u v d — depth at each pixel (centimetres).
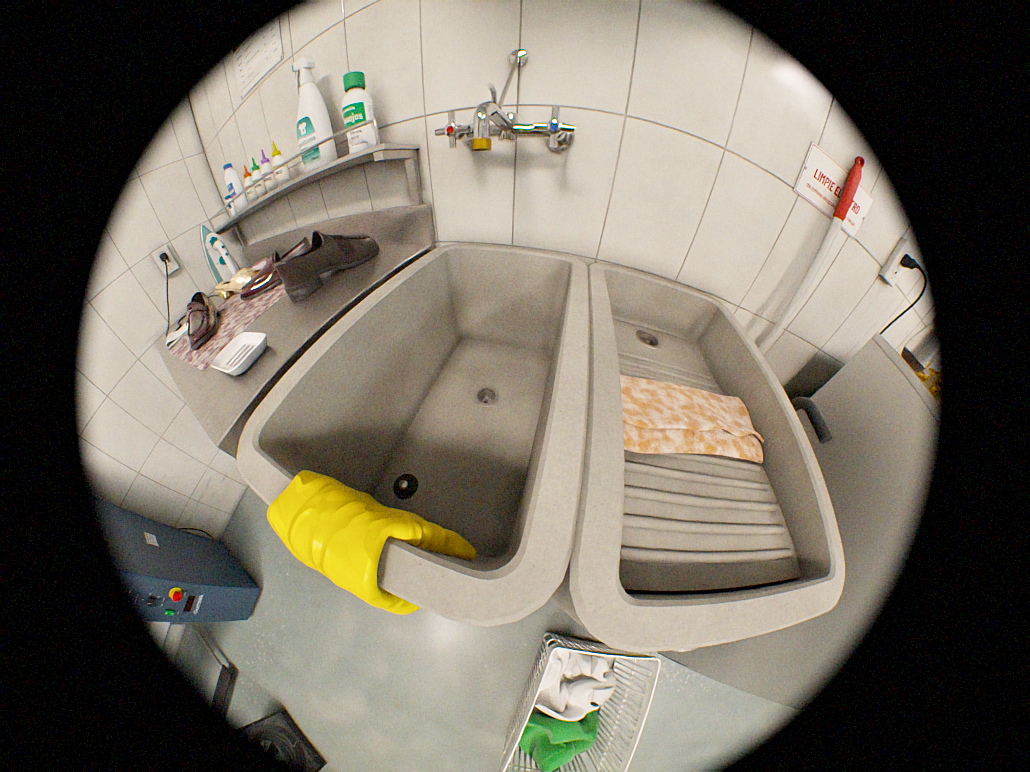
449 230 48.2
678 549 15.4
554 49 15.6
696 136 20.2
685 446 23.1
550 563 11.9
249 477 13.1
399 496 39.8
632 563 14.9
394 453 45.1
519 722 30.5
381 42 14.1
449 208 43.9
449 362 63.4
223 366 21.3
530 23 12.2
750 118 12.9
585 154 29.7
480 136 19.4
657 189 30.3
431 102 25.6
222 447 15.0
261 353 23.4
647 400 28.6
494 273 51.2
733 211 26.6
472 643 57.4
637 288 44.0
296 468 20.7
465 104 25.8
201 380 20.0
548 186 36.3
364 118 23.8
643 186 30.8
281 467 14.6
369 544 11.0
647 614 9.3
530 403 55.7
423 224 46.0
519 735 24.4
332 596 60.9
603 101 21.3
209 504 57.1
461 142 32.1
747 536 15.0
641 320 49.2
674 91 15.7
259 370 21.6
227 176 28.3
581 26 11.3
